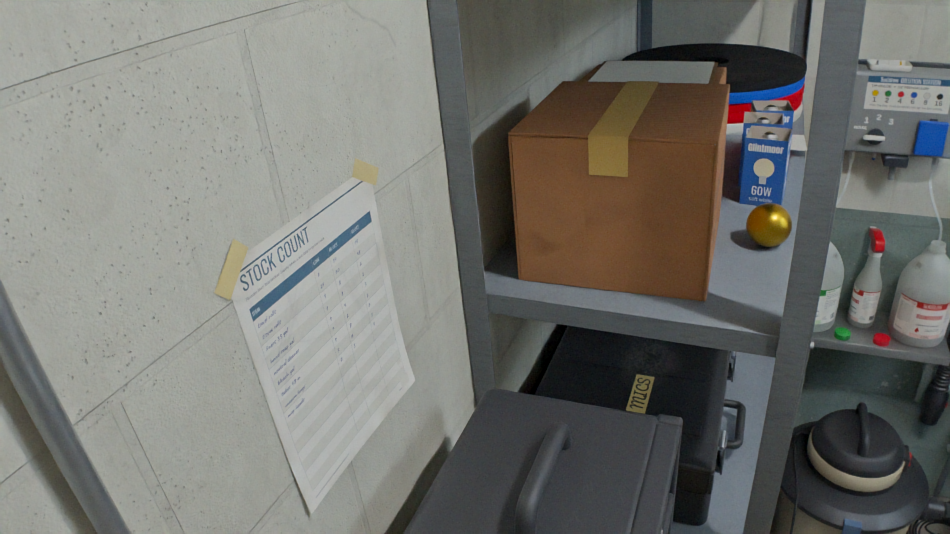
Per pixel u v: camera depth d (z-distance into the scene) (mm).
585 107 893
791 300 726
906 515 1611
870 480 1626
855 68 589
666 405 1102
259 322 547
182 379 477
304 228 587
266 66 517
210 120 472
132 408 438
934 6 1505
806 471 1763
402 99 714
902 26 1557
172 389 469
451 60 755
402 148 727
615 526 637
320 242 611
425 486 888
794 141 1266
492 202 983
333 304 641
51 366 379
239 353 530
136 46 406
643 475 693
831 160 638
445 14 730
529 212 868
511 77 992
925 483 1694
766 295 835
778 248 938
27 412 366
